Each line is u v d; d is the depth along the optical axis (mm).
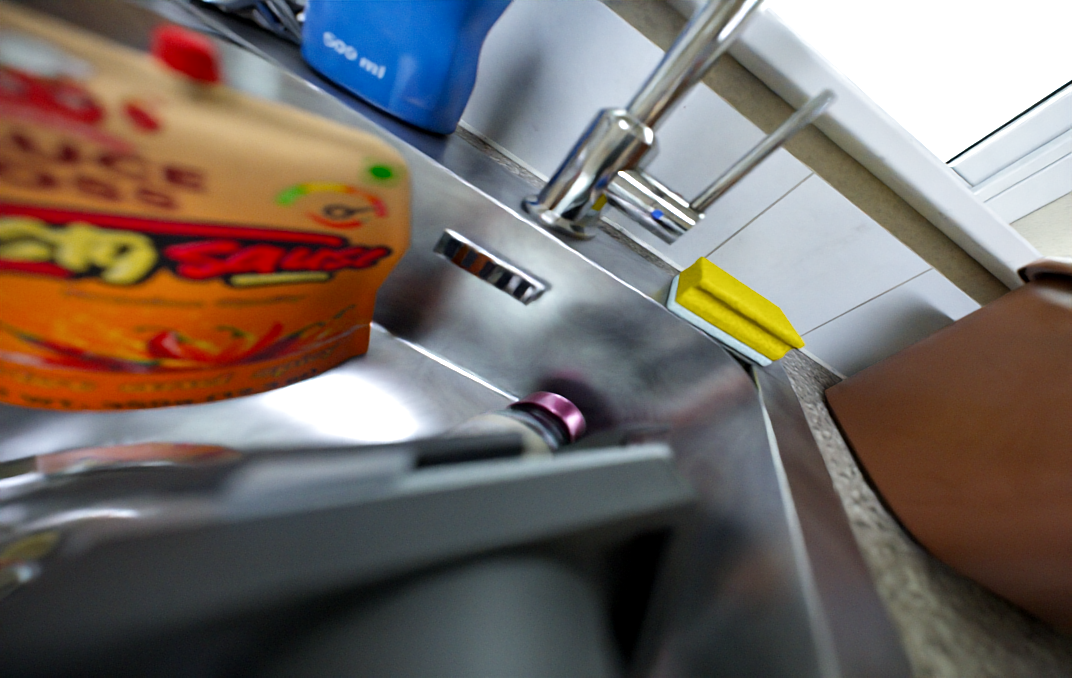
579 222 182
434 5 140
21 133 65
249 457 54
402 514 51
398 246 137
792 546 92
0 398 113
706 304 176
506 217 165
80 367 106
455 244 167
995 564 120
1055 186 313
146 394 123
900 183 204
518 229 168
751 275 276
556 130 239
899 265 249
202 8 143
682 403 190
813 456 140
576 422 196
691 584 103
